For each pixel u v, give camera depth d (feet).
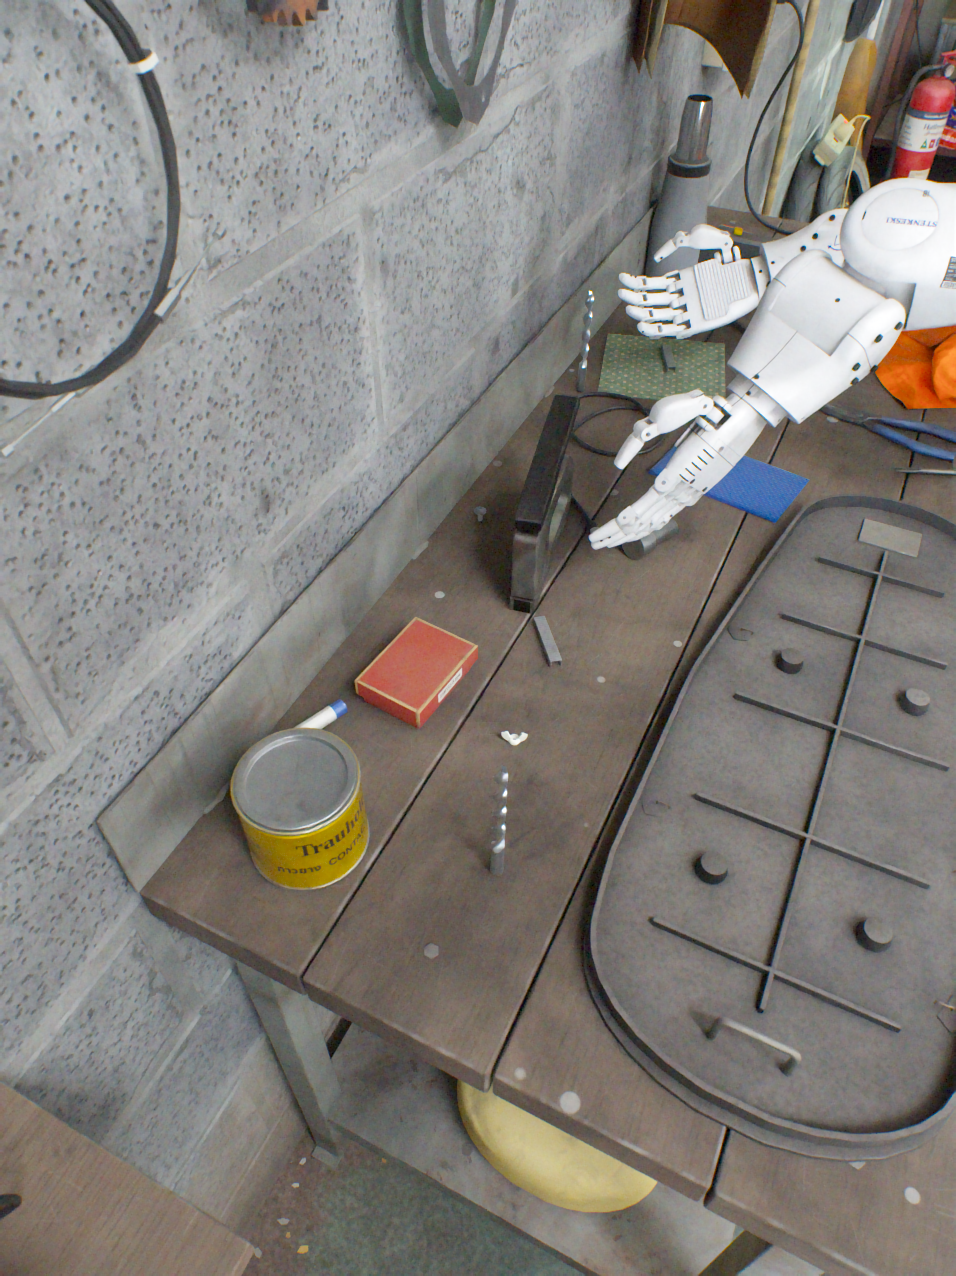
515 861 2.310
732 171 5.913
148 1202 1.790
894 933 2.153
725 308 3.469
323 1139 4.028
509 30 2.589
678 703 2.582
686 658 2.792
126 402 1.714
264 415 2.125
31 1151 1.854
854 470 3.461
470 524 3.246
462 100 2.283
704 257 4.431
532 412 3.749
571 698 2.683
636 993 2.056
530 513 2.680
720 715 2.613
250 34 1.700
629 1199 3.353
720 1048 1.972
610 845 2.341
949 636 2.827
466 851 2.330
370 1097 3.813
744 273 3.452
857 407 3.764
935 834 2.338
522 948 2.150
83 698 1.873
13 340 1.450
